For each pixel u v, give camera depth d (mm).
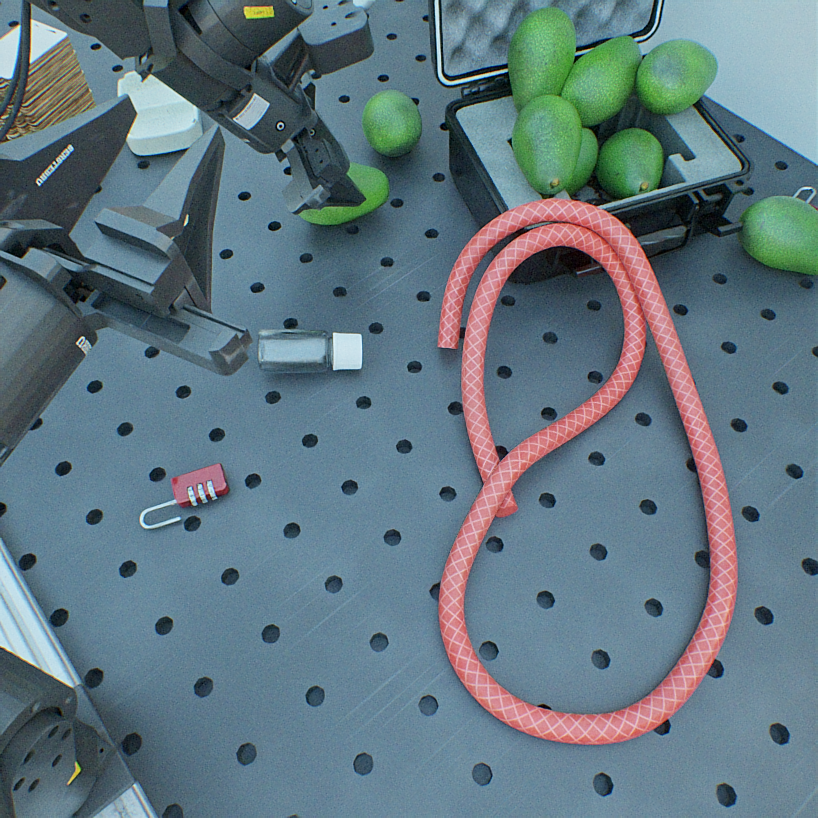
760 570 490
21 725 311
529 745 438
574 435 525
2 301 231
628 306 561
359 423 551
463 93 635
